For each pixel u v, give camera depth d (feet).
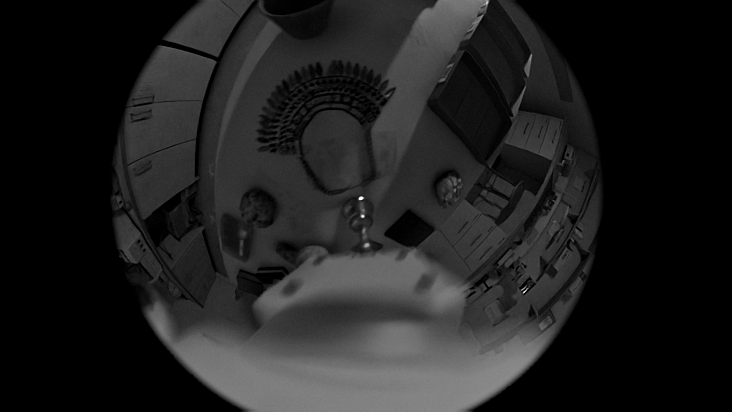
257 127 0.712
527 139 2.278
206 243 4.637
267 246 1.168
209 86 2.069
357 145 0.858
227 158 0.755
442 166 0.995
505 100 0.645
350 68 0.628
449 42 0.538
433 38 0.534
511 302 2.061
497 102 0.687
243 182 0.857
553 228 1.700
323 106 0.711
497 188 4.433
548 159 1.583
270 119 0.698
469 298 3.200
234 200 0.908
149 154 0.896
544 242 1.898
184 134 1.904
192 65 1.016
